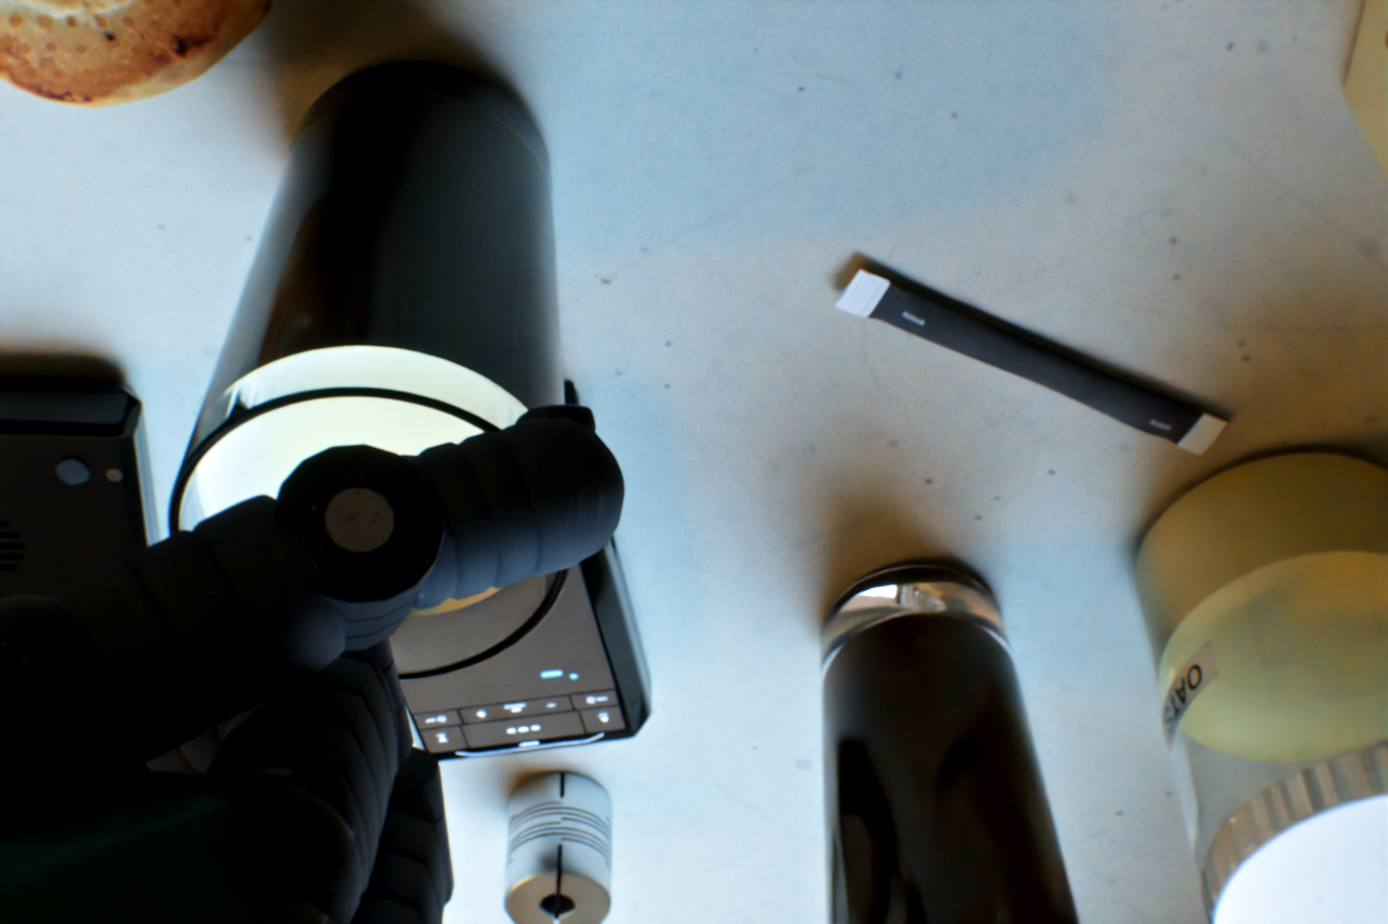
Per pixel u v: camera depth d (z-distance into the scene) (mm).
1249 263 521
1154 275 523
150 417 548
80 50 446
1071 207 509
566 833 625
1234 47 481
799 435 556
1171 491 571
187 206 505
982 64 483
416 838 228
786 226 512
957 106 490
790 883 680
